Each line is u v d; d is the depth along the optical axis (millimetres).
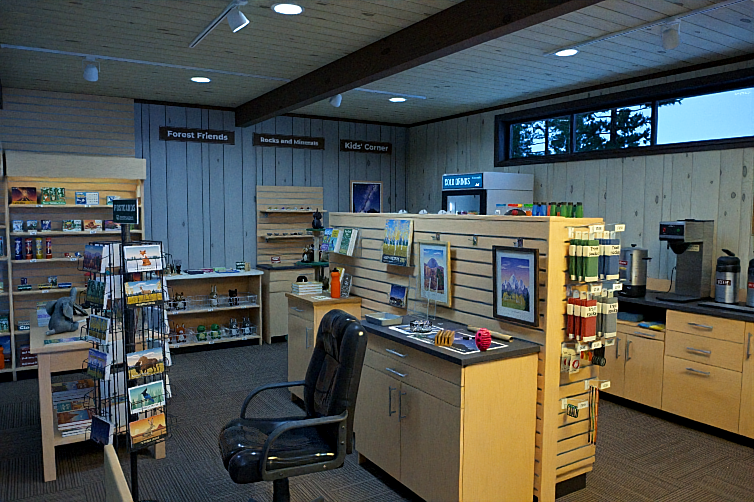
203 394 4847
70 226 5424
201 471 3424
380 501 3088
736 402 3772
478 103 6318
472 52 4248
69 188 5566
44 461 3246
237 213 6764
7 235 5139
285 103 5381
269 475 2376
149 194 6231
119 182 5801
